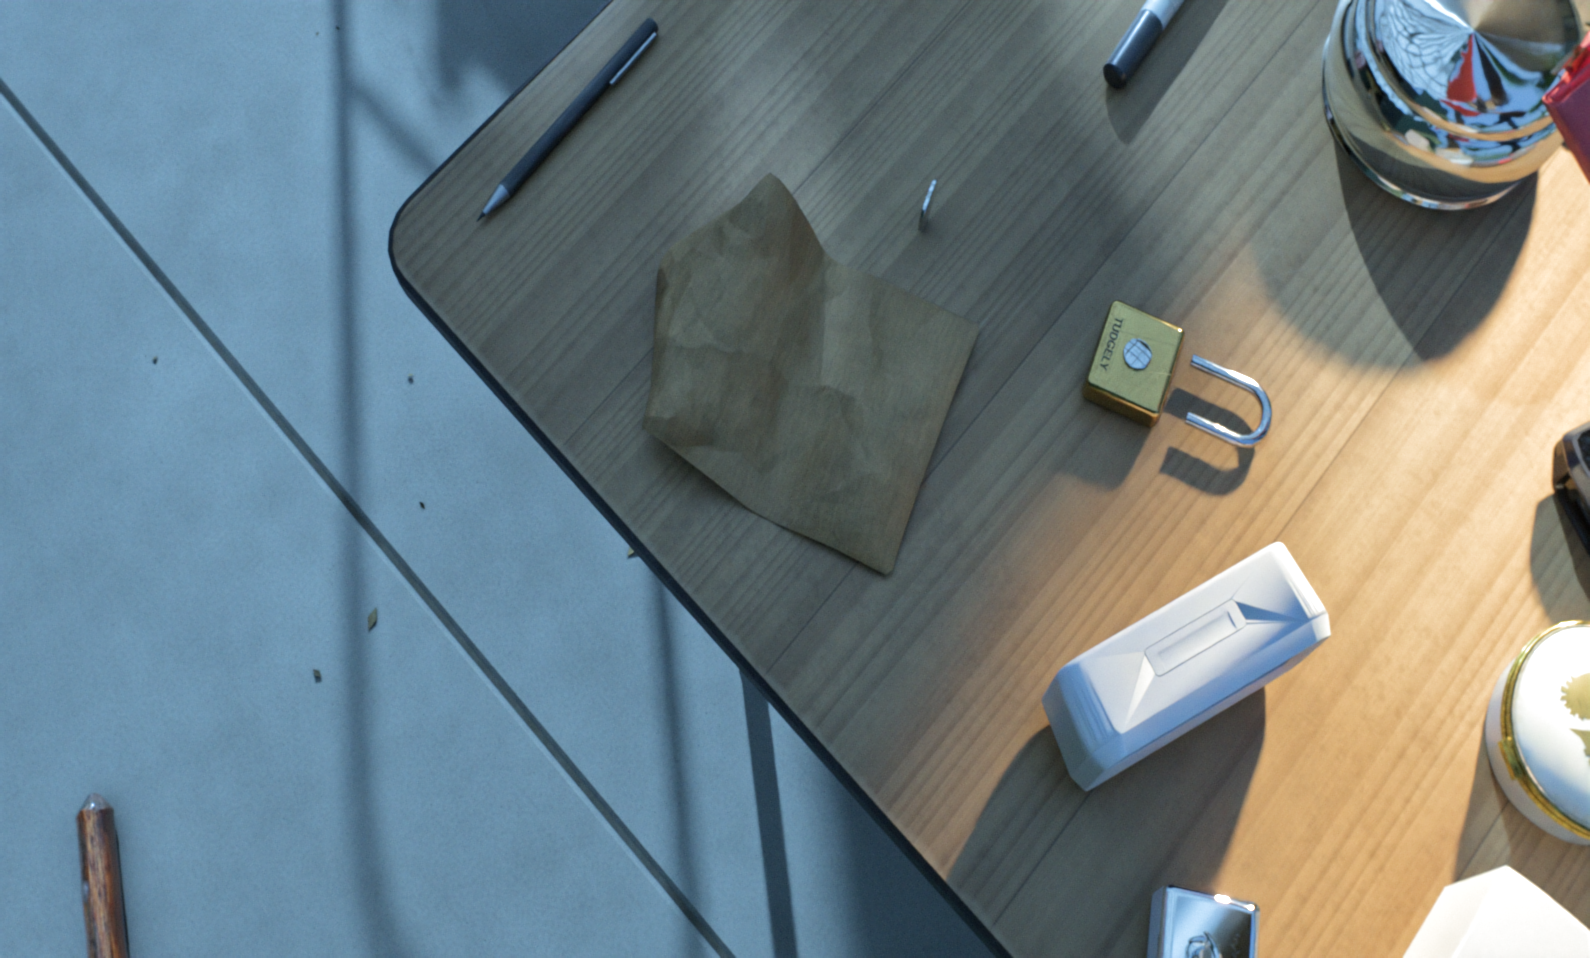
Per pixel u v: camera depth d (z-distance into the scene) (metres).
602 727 1.446
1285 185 0.790
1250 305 0.767
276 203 1.640
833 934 1.381
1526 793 0.661
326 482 1.531
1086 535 0.727
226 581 1.497
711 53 0.820
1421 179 0.763
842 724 0.697
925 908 1.388
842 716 0.699
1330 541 0.725
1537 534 0.726
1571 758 0.653
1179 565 0.722
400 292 1.603
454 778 1.431
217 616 1.485
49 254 1.621
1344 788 0.686
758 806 1.420
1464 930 0.607
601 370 0.758
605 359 0.760
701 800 1.422
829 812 1.417
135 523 1.518
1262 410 0.738
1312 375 0.754
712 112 0.808
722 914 1.387
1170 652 0.638
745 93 0.812
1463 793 0.685
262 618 1.484
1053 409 0.749
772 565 0.723
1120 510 0.731
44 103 1.684
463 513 1.519
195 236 1.627
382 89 1.687
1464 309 0.766
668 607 1.485
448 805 1.422
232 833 1.415
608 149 0.801
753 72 0.816
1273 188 0.790
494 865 1.404
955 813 0.683
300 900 1.394
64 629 1.482
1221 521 0.729
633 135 0.803
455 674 1.464
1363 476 0.736
